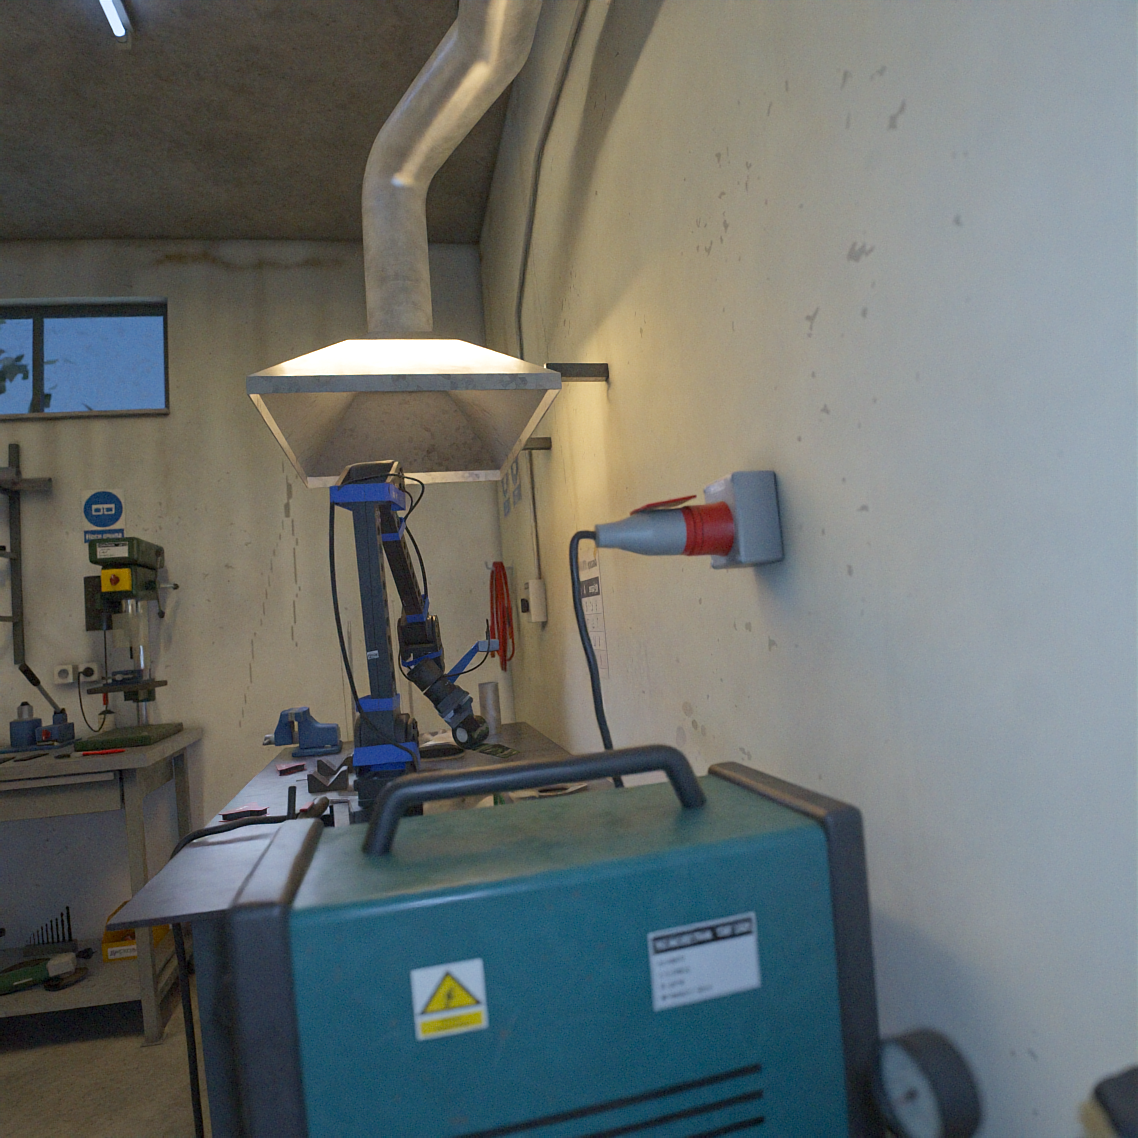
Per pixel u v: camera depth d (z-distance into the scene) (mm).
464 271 3159
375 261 1612
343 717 2889
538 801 757
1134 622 434
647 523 829
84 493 2729
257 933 482
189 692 2762
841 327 707
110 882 2638
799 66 734
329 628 2905
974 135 523
